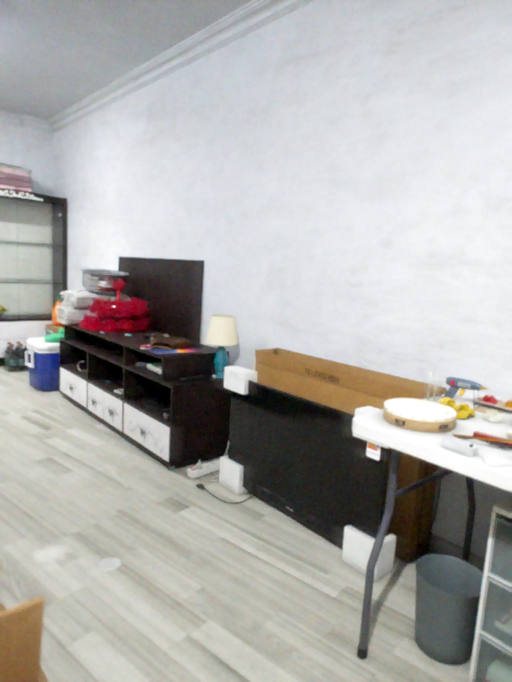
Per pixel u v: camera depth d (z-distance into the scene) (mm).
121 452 2952
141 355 3136
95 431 3283
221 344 2773
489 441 1255
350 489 1958
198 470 2661
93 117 4524
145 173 3828
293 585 1803
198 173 3273
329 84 2379
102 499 2364
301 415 2148
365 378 2089
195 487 2547
